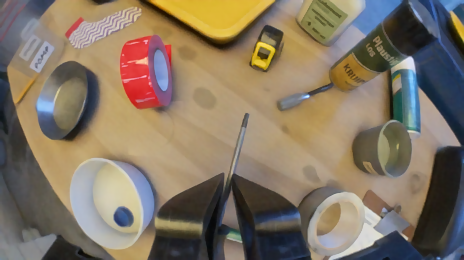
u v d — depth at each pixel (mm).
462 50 295
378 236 238
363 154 250
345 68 266
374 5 1712
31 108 214
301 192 253
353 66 247
